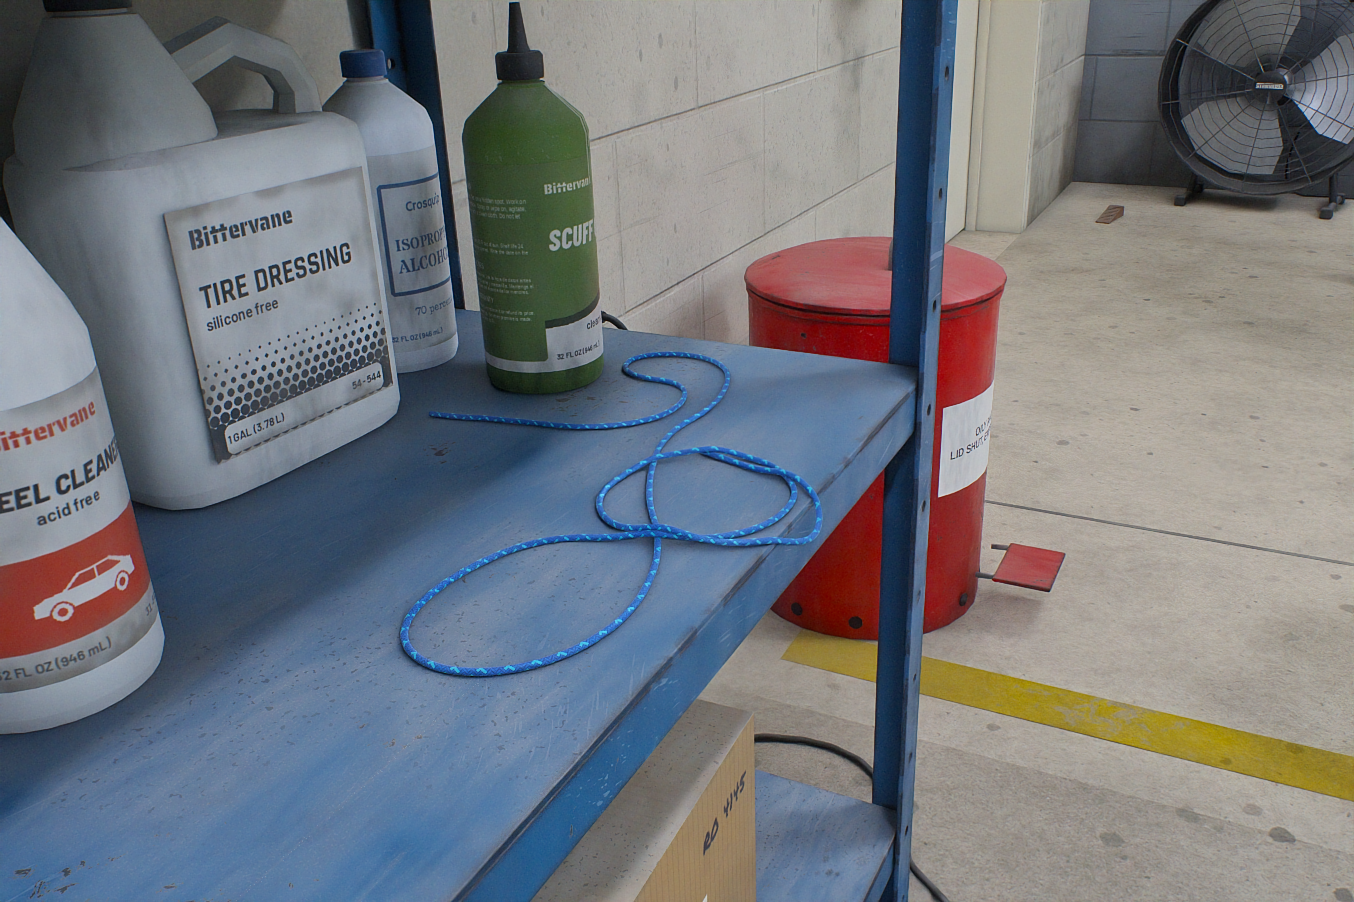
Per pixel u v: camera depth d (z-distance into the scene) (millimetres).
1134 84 3751
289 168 658
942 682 1363
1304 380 2204
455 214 1050
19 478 438
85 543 463
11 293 431
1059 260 3043
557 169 751
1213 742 1247
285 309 672
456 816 421
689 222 1464
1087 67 3795
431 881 393
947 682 1362
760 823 987
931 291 785
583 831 462
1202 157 3632
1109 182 3896
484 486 676
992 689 1347
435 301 852
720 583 566
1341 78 3288
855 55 1900
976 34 3158
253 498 672
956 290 1304
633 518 633
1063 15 3377
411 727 470
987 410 1406
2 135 673
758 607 598
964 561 1457
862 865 939
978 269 1361
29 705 468
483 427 759
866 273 1345
